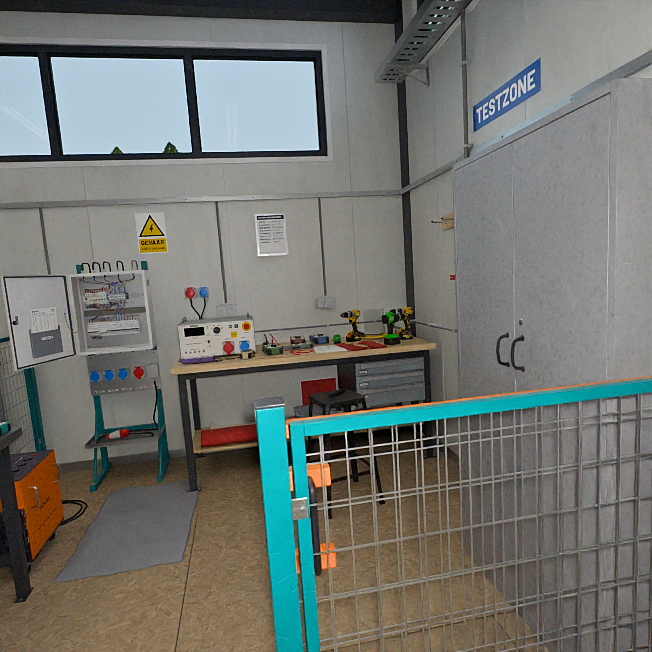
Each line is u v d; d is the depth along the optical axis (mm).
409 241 3775
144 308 3399
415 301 3773
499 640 1710
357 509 2729
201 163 3529
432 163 3240
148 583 2175
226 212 3610
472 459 2077
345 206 3779
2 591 2187
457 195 1998
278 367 3120
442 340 3340
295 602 876
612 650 1345
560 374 1450
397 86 3734
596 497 1345
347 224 3799
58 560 2411
